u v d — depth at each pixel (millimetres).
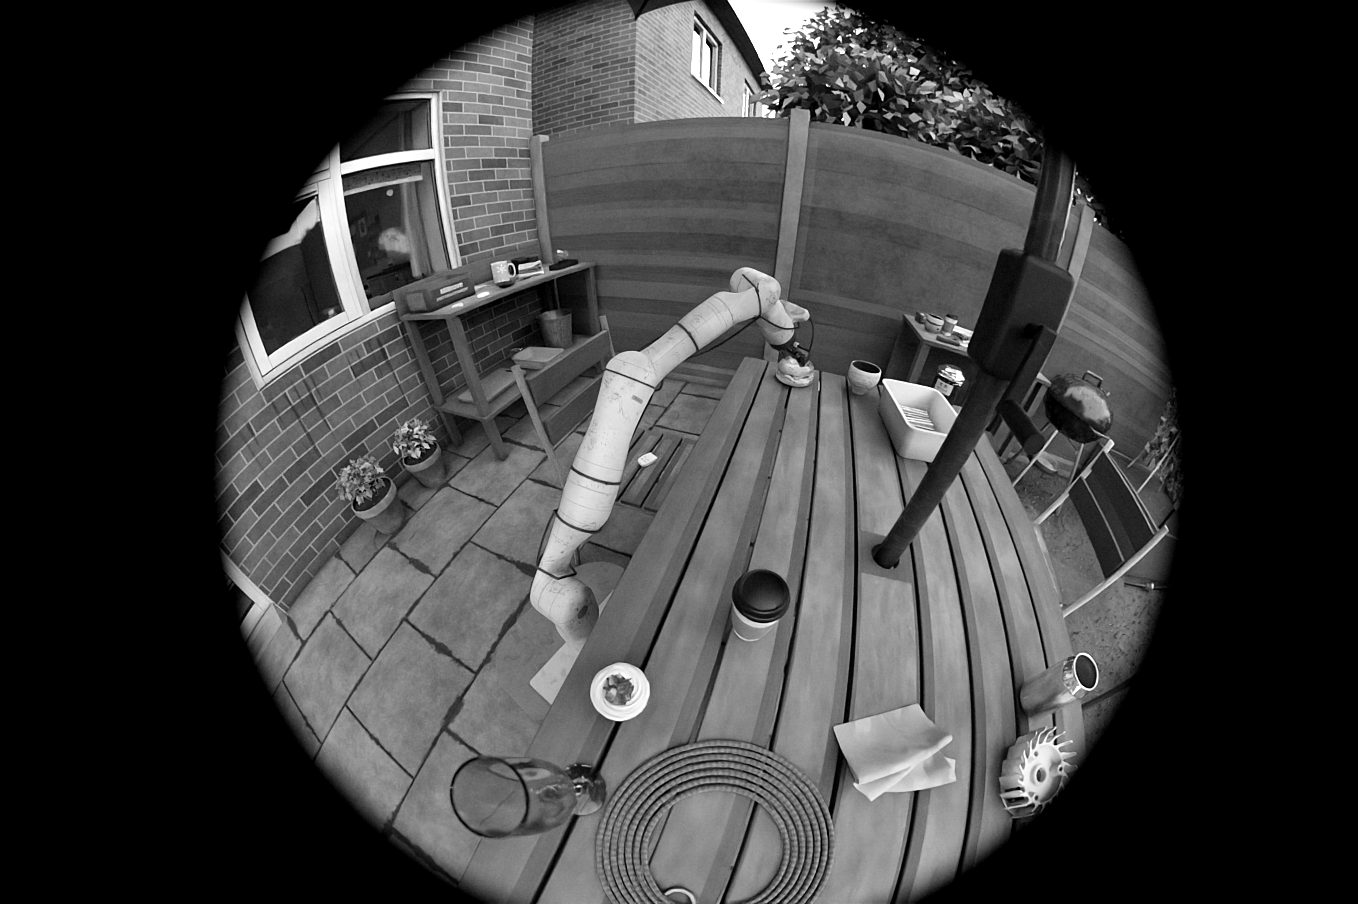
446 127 1007
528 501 1541
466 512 1461
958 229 1280
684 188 1623
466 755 712
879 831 220
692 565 495
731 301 574
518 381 736
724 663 386
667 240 1862
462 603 1112
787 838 226
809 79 1444
